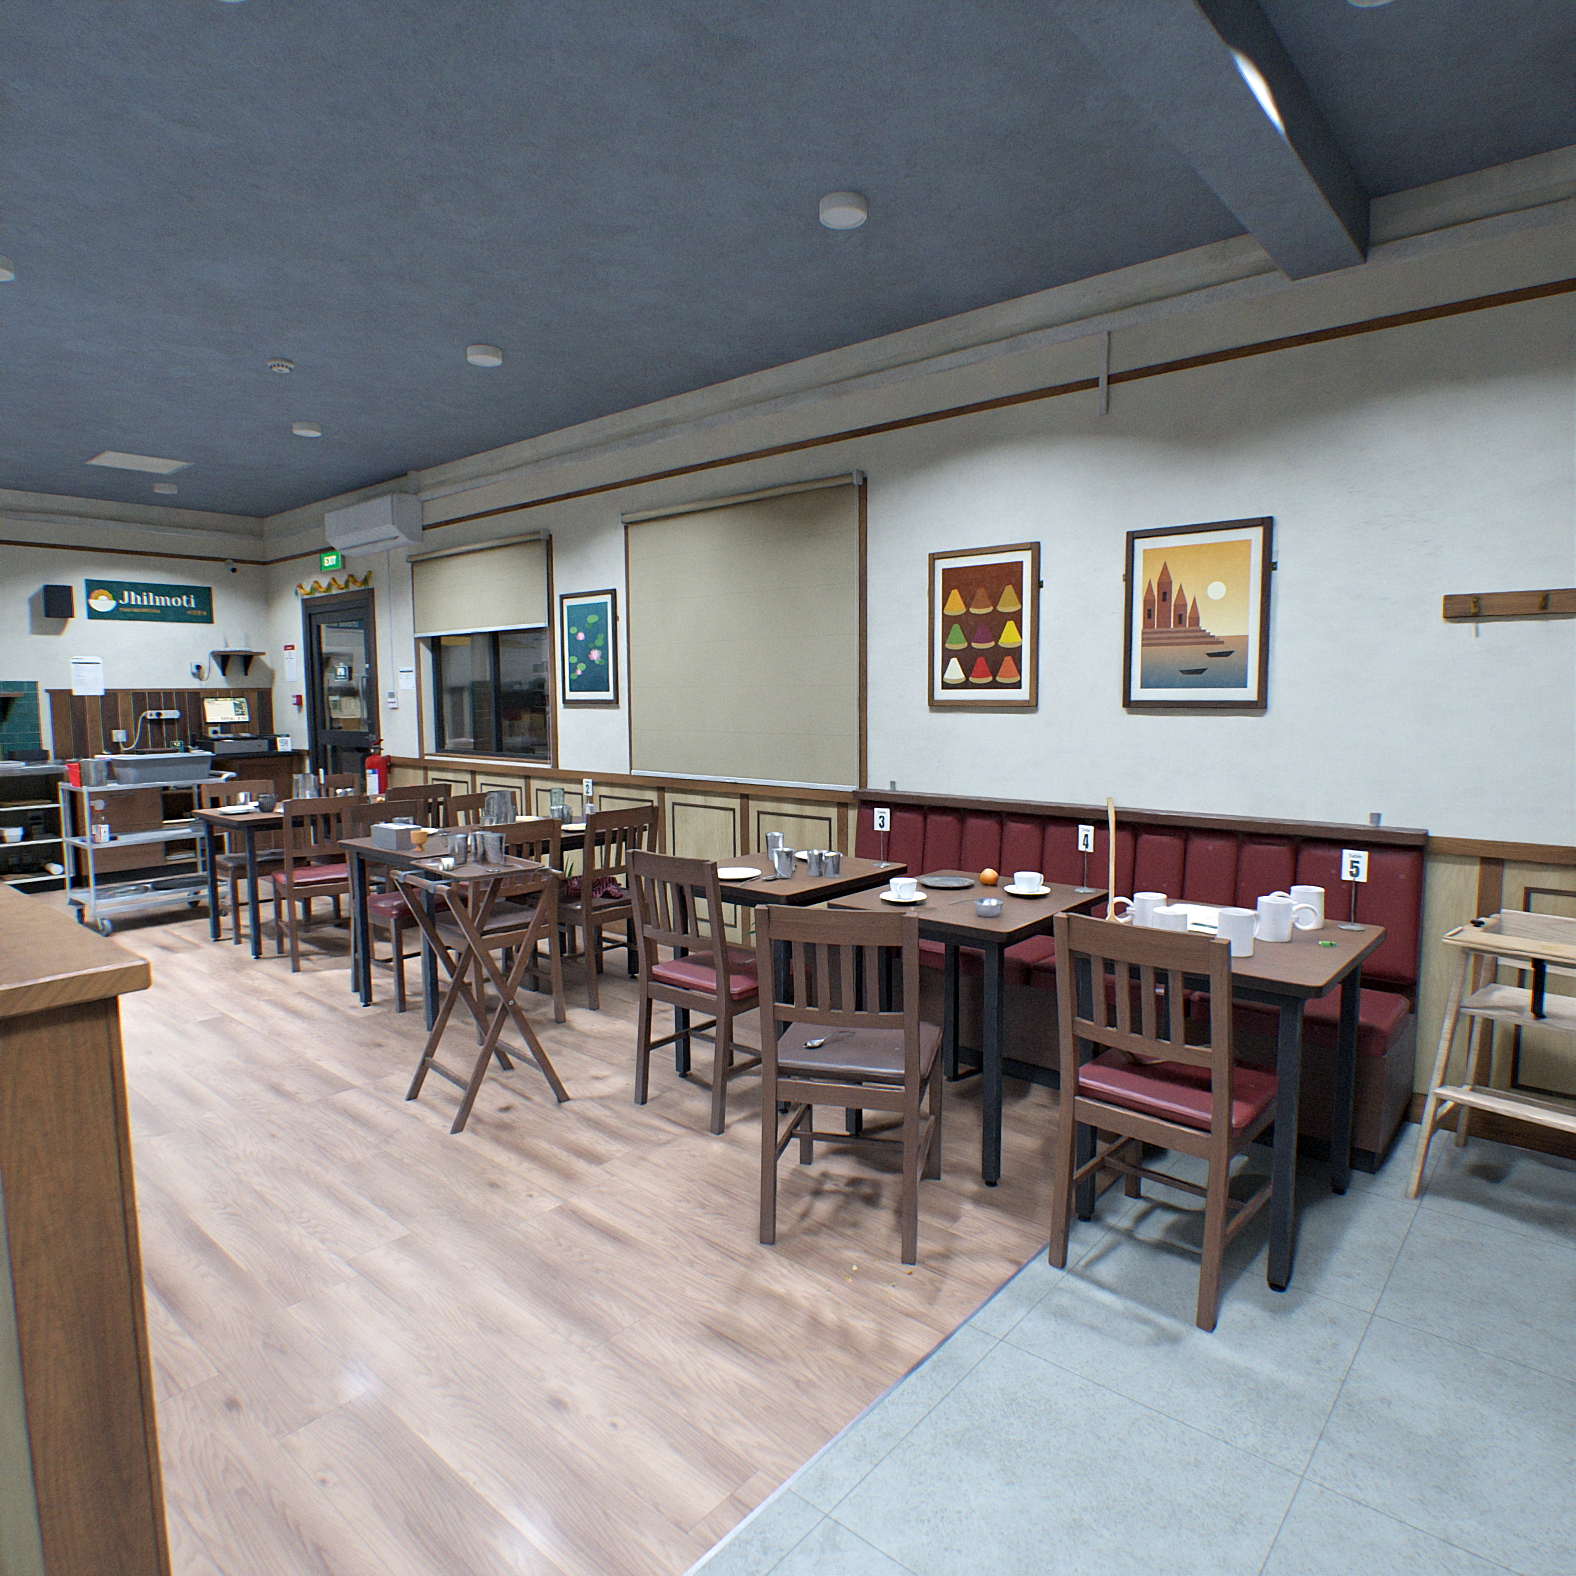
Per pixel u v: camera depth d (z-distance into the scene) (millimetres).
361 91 2443
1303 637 3255
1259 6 2140
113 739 7671
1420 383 2983
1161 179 2910
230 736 7996
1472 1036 2881
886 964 3659
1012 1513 1657
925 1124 3175
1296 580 3255
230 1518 1647
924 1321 2177
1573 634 2789
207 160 2747
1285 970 2245
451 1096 3416
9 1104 1017
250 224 3136
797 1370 2022
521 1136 3106
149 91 2419
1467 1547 1566
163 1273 2360
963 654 4081
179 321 3947
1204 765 3496
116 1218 1098
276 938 5284
